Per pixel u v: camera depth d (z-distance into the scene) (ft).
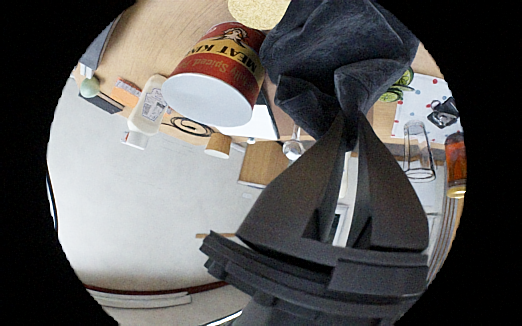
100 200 3.037
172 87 0.338
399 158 5.048
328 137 0.199
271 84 0.700
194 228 6.173
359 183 0.210
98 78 0.557
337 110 0.327
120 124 3.493
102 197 3.111
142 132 0.682
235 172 7.856
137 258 3.937
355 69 0.217
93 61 0.244
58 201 1.419
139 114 0.641
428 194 3.414
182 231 5.704
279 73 0.432
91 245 2.393
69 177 1.962
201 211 6.450
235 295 6.540
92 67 0.283
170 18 0.281
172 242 5.300
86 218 2.458
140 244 4.159
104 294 1.759
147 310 2.851
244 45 0.334
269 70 0.406
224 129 1.403
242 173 7.977
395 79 0.213
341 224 6.621
